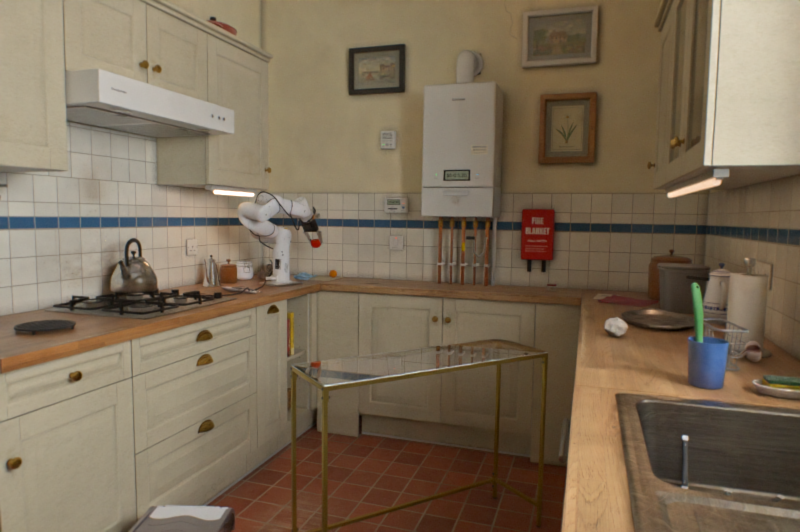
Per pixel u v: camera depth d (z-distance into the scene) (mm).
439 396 3191
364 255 3633
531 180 3280
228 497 2626
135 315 2160
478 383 3116
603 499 801
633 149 3097
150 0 2346
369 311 3282
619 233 3148
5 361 1522
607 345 1791
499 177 3256
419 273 3528
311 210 3724
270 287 3109
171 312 2239
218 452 2521
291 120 3725
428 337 3191
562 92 3188
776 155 1437
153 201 2864
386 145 3493
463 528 2394
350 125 3599
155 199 2877
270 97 3759
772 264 1905
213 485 2598
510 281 3357
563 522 739
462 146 3088
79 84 1983
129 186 2710
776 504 786
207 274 3069
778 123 1430
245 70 3044
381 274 3608
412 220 3513
